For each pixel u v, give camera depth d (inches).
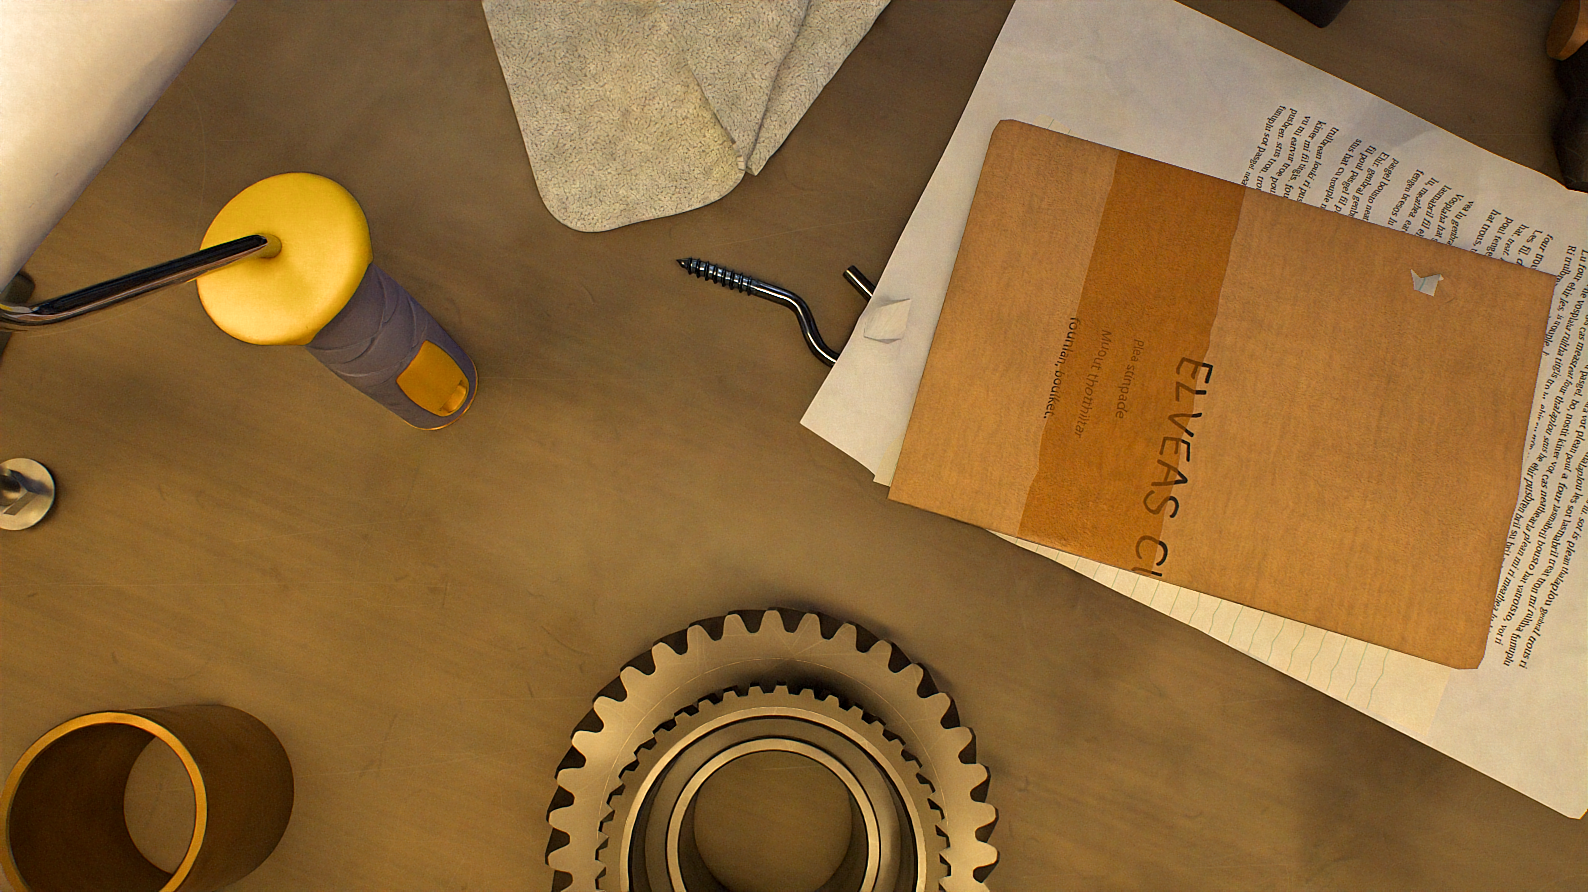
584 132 18.34
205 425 17.63
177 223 18.14
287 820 16.63
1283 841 16.90
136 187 18.22
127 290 10.19
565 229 18.23
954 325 17.86
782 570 17.42
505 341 17.92
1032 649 17.29
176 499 17.44
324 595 17.24
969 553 17.51
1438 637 17.18
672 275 18.14
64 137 7.79
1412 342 17.95
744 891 16.66
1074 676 17.24
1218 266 18.06
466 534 17.43
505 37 18.52
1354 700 17.16
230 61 18.59
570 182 18.20
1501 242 18.41
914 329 17.94
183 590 17.22
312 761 16.86
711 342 17.97
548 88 18.44
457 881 16.62
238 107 18.47
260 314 11.84
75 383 17.70
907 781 12.97
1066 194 18.24
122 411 17.64
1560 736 17.17
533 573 17.35
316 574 17.29
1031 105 18.66
